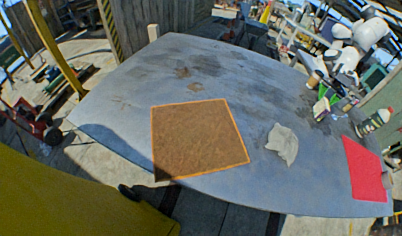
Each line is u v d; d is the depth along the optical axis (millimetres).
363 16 224
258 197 258
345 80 292
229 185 270
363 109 1239
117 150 283
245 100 425
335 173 298
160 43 617
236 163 297
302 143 353
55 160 885
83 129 297
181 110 367
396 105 617
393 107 667
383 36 187
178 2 1999
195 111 370
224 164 293
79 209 254
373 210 200
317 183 279
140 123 333
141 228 423
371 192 245
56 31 2959
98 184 559
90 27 3550
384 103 826
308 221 853
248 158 307
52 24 2585
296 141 333
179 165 281
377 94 960
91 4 2600
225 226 851
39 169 212
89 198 362
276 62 646
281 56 2803
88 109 337
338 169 307
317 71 468
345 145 369
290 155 308
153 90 407
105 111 341
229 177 281
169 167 276
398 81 560
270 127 373
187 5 2352
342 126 433
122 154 280
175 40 650
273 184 277
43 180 199
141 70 464
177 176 267
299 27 2037
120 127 319
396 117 634
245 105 412
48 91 1096
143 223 520
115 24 1105
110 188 655
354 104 430
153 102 378
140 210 679
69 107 1287
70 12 2527
